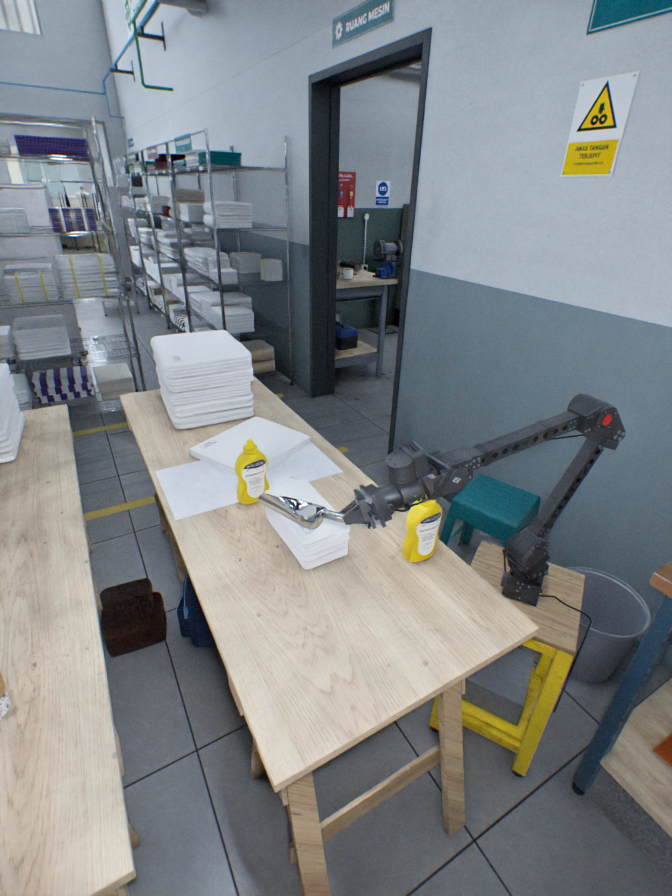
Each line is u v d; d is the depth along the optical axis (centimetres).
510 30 171.6
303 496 121.5
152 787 135.6
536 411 198.8
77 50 793.0
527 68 169.2
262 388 209.1
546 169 171.4
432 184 222.2
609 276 160.2
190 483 140.5
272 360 410.0
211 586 104.3
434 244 229.8
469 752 146.2
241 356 168.9
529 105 171.6
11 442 147.7
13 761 71.8
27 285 284.4
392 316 614.2
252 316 384.3
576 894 117.0
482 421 227.9
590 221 161.7
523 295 191.8
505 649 92.2
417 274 245.5
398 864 121.4
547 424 101.0
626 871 121.2
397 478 89.0
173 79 535.5
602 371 169.7
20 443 159.7
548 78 163.4
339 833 126.9
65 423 173.8
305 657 89.0
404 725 153.1
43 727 76.4
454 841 126.0
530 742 131.4
